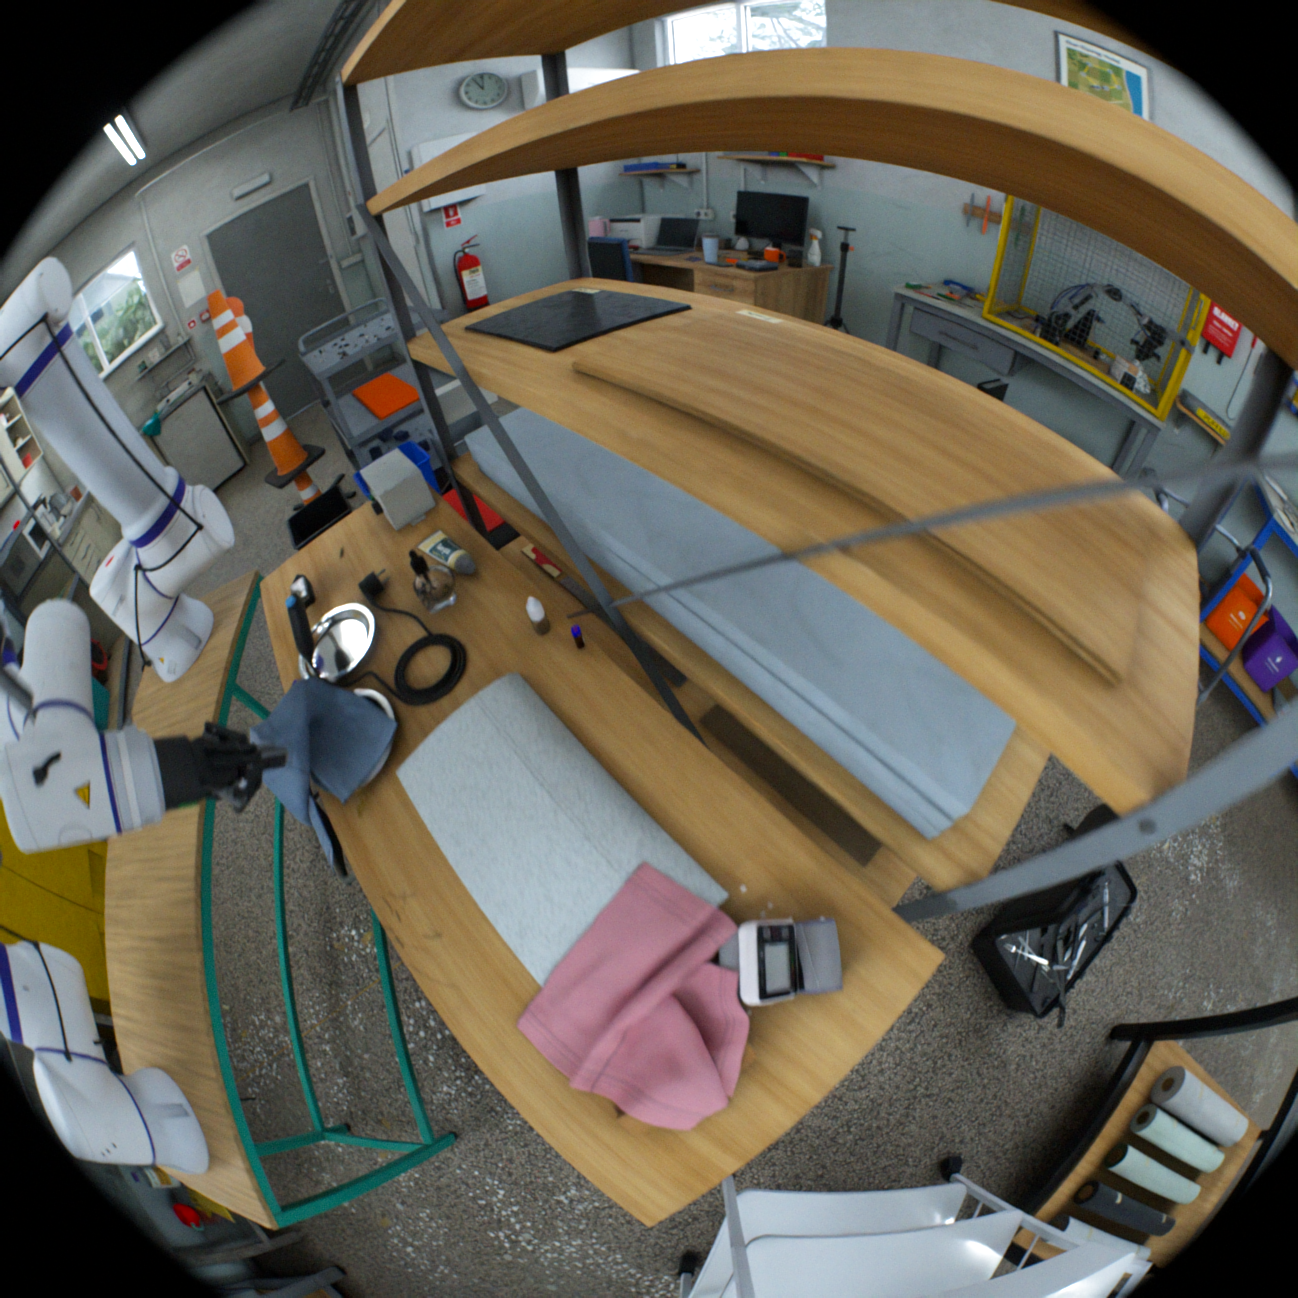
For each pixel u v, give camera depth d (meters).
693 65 0.110
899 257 1.765
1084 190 0.098
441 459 1.737
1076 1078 0.645
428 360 0.640
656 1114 0.292
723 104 0.134
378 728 0.544
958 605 0.274
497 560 0.712
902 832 0.480
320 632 0.647
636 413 0.415
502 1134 0.738
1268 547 0.975
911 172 1.320
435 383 1.760
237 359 1.061
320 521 1.531
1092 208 0.128
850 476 0.330
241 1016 0.805
